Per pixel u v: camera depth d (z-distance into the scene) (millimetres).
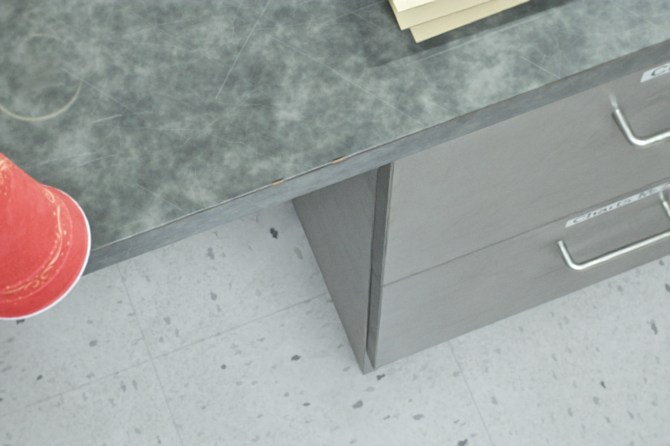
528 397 1625
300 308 1657
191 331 1648
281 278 1669
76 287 1664
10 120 932
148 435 1609
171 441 1607
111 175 920
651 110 1090
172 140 928
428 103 938
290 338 1646
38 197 786
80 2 960
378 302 1297
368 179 1088
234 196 916
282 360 1637
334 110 936
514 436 1611
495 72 945
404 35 954
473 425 1615
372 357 1494
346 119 934
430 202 1087
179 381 1629
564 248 1336
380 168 1028
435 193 1073
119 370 1633
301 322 1652
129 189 917
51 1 960
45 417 1615
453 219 1149
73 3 960
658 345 1646
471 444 1608
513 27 956
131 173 921
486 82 943
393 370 1634
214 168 922
